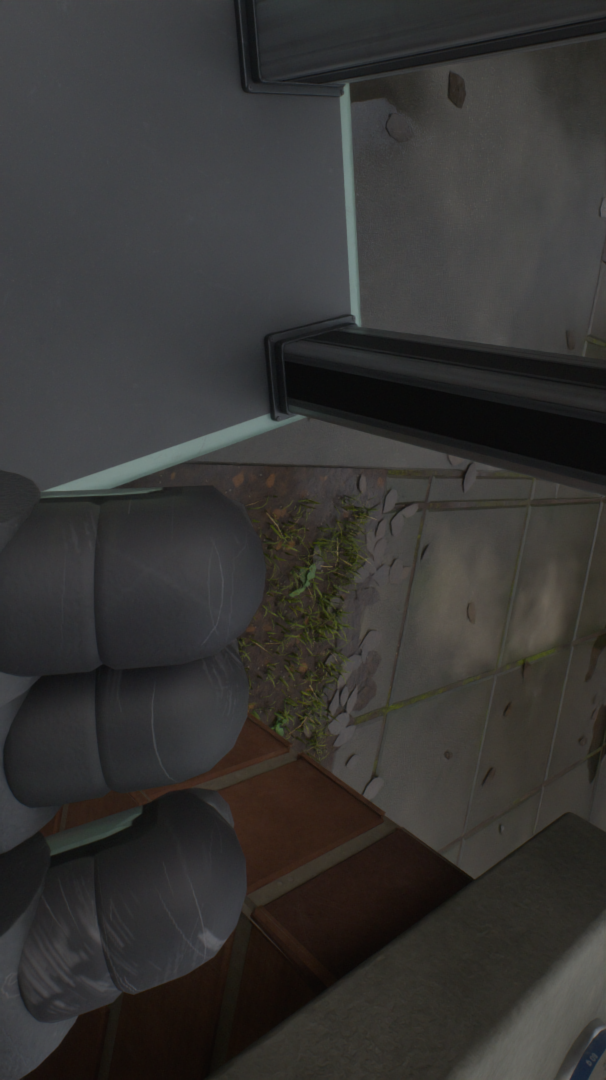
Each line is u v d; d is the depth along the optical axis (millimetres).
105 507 54
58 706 61
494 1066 218
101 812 382
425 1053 208
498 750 2001
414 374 679
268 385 820
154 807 70
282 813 371
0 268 592
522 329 1714
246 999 301
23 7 572
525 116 1573
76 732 60
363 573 1429
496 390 619
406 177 1328
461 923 261
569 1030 264
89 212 638
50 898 62
